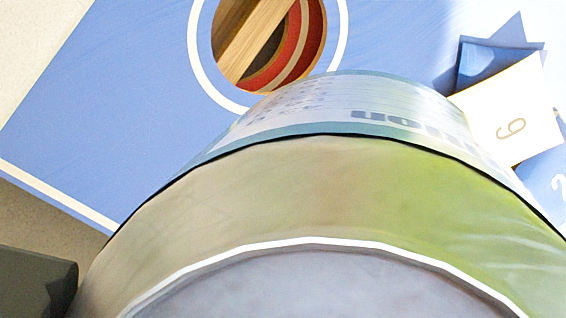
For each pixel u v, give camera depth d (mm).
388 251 77
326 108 118
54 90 949
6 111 347
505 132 1164
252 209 85
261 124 115
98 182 1005
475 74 1154
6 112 347
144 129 1008
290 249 78
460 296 81
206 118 1037
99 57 959
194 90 1019
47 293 96
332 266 81
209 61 1015
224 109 1043
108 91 975
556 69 1246
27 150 958
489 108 1144
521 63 1147
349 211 83
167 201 93
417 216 83
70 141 975
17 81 345
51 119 958
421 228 82
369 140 95
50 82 945
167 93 1006
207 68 1017
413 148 95
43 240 1161
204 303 83
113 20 952
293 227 81
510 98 1145
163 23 977
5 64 340
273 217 83
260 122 118
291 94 148
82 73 956
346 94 134
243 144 99
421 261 76
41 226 1154
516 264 84
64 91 954
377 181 86
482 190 90
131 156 1012
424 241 81
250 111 153
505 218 88
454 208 86
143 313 84
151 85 995
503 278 81
